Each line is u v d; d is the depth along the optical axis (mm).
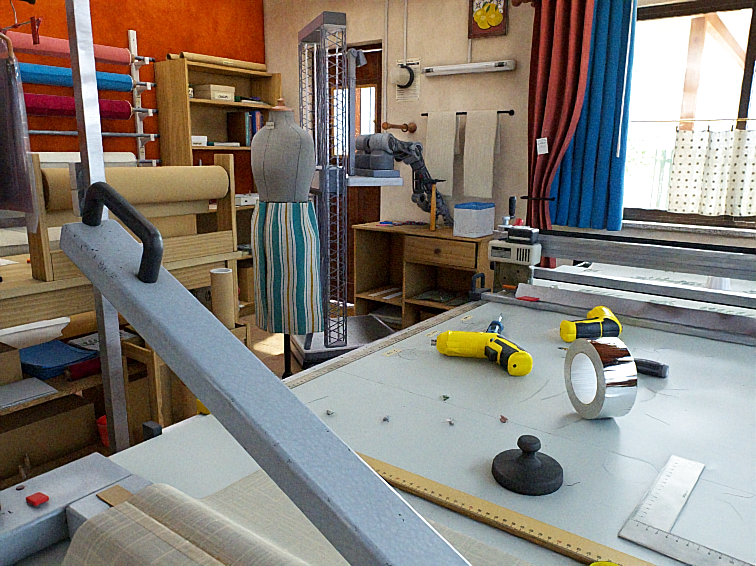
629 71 3063
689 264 1432
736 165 2954
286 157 2563
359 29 4209
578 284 1621
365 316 3953
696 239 3144
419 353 1177
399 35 4021
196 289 2746
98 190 510
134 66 3898
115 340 1912
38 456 2056
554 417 898
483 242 3459
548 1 3131
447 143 3827
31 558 578
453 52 3803
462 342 1138
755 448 810
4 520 568
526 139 3610
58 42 3351
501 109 3674
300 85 3486
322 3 4367
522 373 1056
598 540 614
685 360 1153
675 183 3124
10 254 3276
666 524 637
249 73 4389
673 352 1199
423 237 3641
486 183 3715
